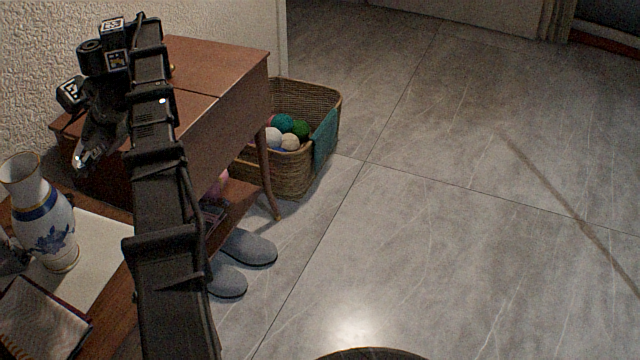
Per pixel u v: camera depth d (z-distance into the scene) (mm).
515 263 1491
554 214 1648
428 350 1274
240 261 1495
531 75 2374
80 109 696
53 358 660
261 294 1417
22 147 1003
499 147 1929
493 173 1812
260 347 1285
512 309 1362
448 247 1548
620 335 1260
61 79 1067
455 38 2654
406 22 2794
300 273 1476
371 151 1905
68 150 1055
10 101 937
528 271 1465
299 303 1395
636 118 2118
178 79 1153
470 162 1859
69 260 813
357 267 1493
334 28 2716
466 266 1489
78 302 770
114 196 1085
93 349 705
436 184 1767
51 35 997
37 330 689
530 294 1399
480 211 1665
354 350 283
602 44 2631
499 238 1571
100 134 700
